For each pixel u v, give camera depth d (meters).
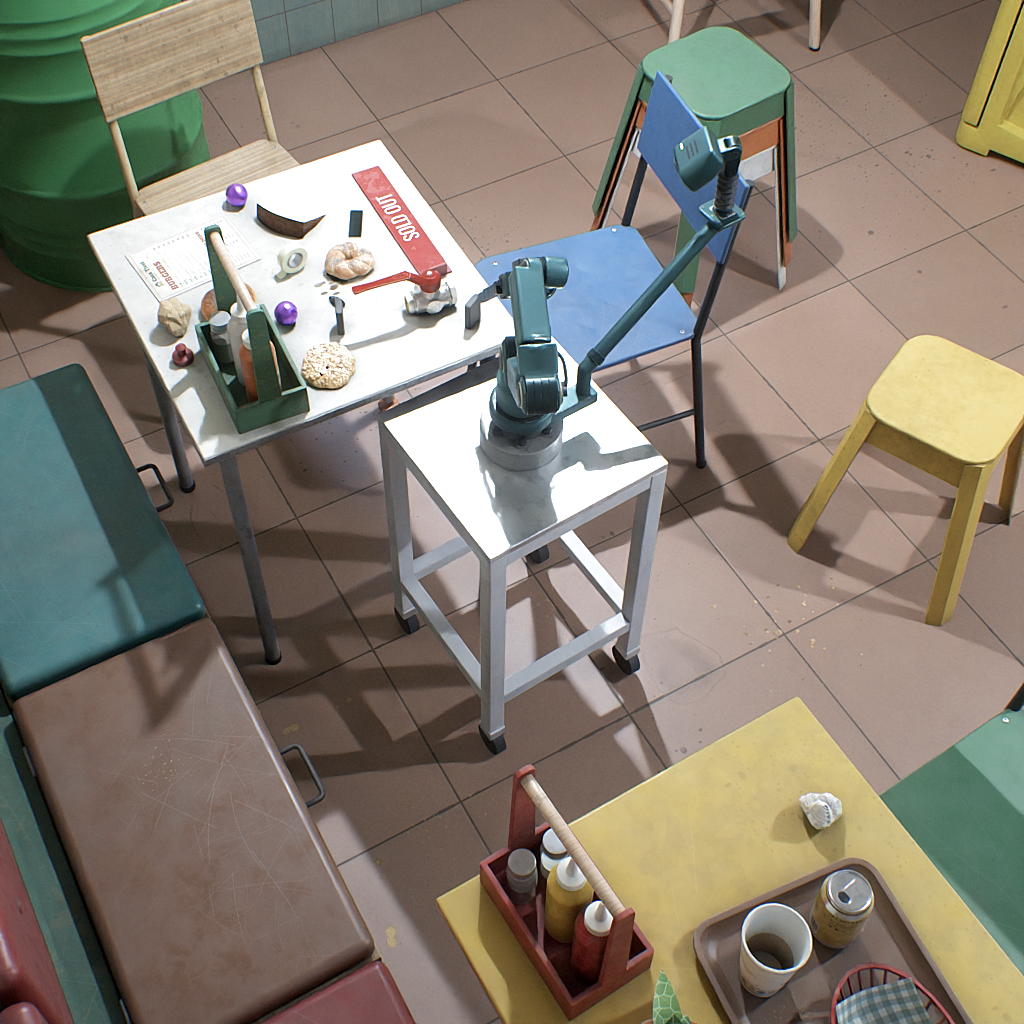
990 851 2.246
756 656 2.989
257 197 2.747
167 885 2.179
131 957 2.110
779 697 2.929
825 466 3.312
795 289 3.676
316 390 2.440
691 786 1.988
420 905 2.645
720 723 2.890
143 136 3.356
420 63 4.254
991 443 2.771
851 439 2.894
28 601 2.497
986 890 2.206
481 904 1.878
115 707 2.368
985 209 3.875
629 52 4.300
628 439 2.455
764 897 1.869
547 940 1.841
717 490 3.264
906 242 3.791
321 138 4.031
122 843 2.220
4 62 3.103
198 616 2.509
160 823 2.242
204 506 3.216
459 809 2.765
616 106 4.138
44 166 3.324
